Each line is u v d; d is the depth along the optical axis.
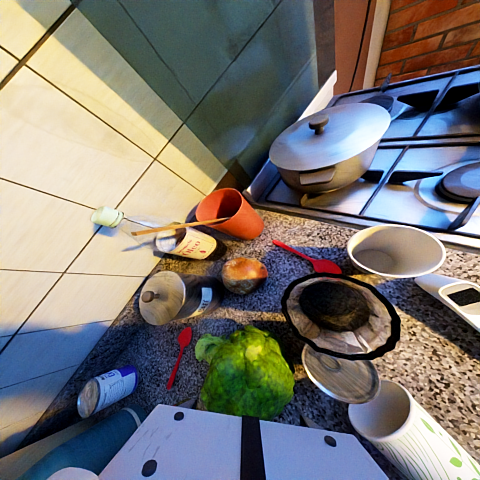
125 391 0.357
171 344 0.383
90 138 0.224
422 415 0.158
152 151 0.283
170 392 0.338
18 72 0.167
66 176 0.225
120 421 0.314
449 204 0.268
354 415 0.193
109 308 0.368
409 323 0.222
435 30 0.614
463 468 0.137
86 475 0.053
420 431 0.148
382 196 0.322
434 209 0.276
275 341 0.237
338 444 0.092
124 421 0.315
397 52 0.703
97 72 0.202
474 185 0.247
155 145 0.282
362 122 0.252
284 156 0.304
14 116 0.177
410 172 0.285
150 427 0.092
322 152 0.265
